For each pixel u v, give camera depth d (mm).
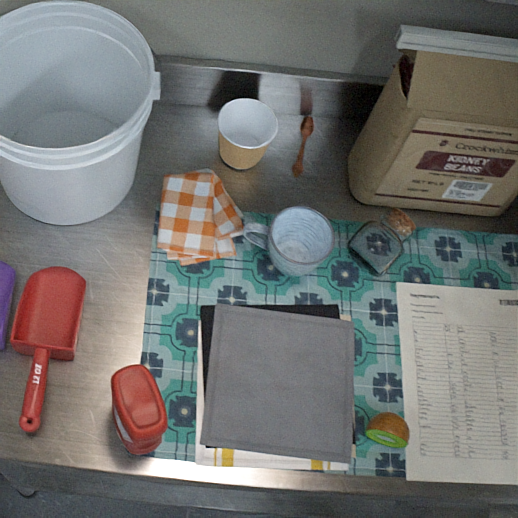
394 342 952
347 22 1015
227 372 932
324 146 1136
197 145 1139
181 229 1040
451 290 991
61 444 887
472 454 861
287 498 1428
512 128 870
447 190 1008
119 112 1122
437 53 848
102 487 1449
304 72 1092
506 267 1010
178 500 1432
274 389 917
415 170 977
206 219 1039
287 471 862
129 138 918
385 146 959
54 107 1165
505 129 874
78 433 895
